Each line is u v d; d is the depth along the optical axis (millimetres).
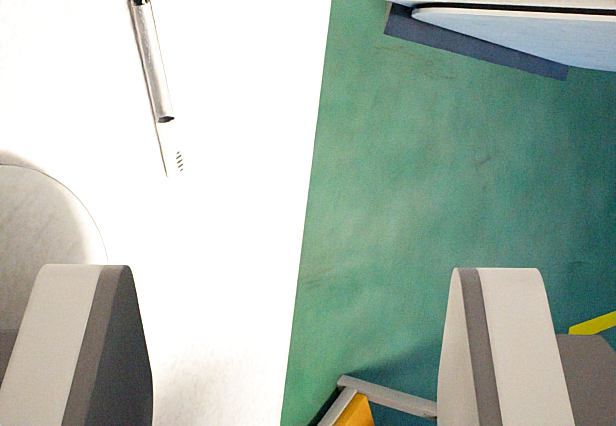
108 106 332
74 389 69
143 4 327
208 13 366
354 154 1617
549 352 72
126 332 81
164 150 354
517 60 2100
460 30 1782
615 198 2872
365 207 1676
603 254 2867
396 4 1629
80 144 325
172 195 367
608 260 2919
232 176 395
